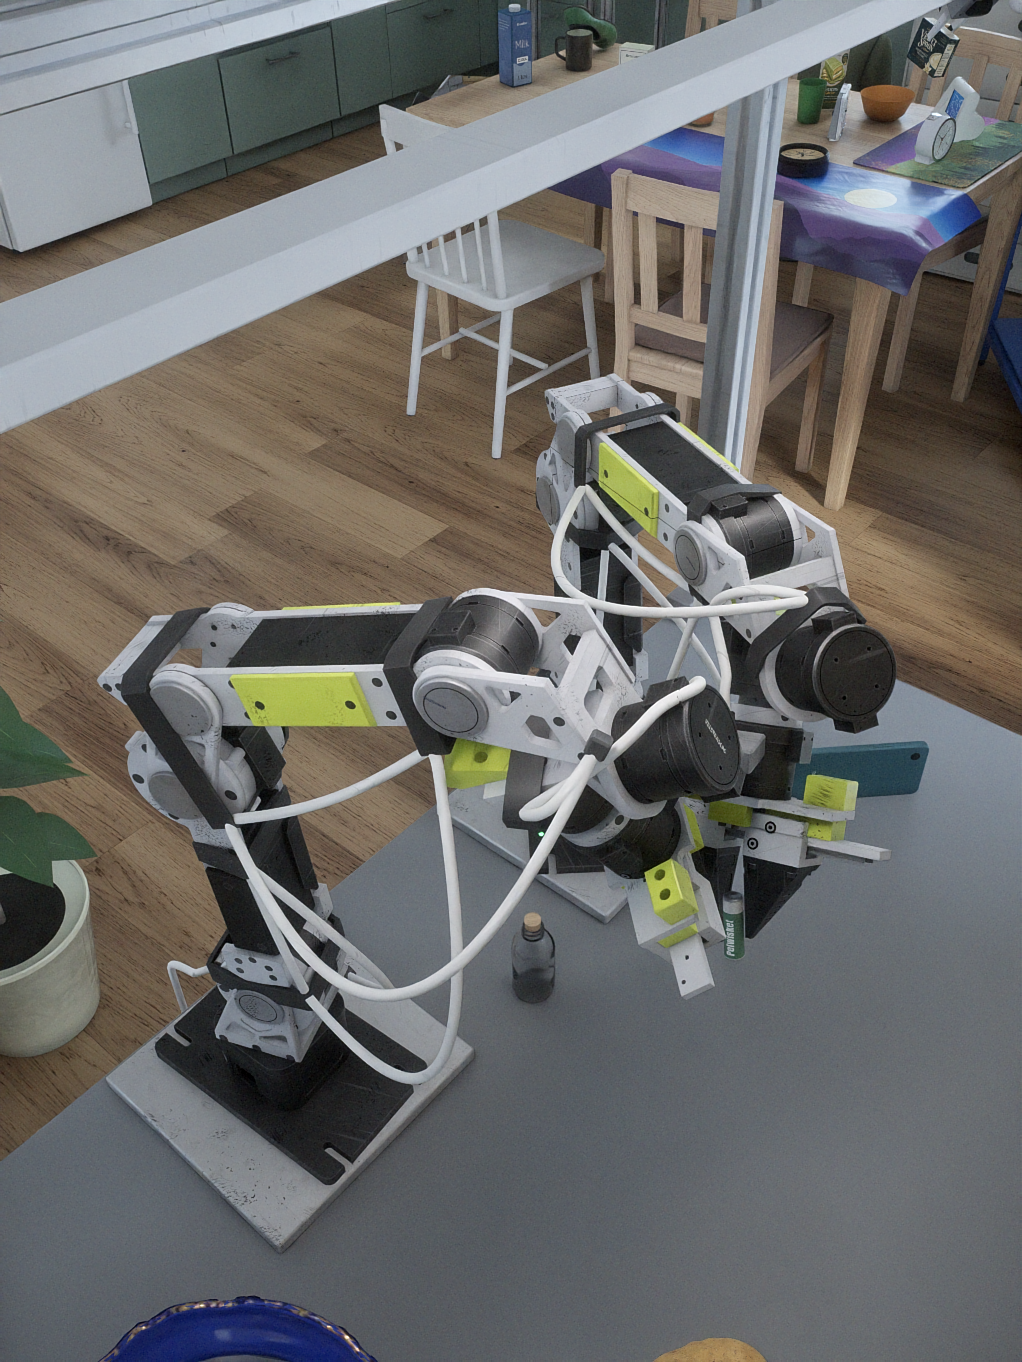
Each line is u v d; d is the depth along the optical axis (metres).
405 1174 1.019
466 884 1.244
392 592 3.051
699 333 2.900
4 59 0.631
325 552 3.183
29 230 4.540
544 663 0.728
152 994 2.189
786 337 3.044
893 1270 0.955
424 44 5.655
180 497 3.389
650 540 3.195
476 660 0.659
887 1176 1.010
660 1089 1.071
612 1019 1.124
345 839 2.450
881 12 0.559
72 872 2.078
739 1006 1.132
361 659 0.702
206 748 0.767
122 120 4.638
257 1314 0.738
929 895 1.223
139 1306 0.946
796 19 0.533
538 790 0.690
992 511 3.261
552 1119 1.052
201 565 3.150
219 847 0.846
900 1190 1.002
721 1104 1.060
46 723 2.720
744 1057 1.093
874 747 1.276
